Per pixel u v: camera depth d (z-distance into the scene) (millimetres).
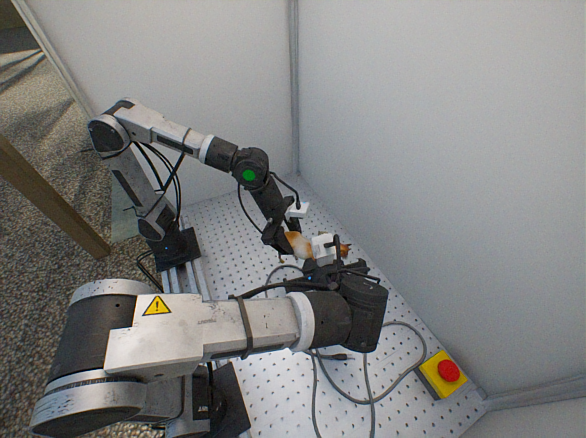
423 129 439
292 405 521
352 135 635
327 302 252
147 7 538
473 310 476
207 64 664
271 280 723
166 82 648
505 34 289
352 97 583
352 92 577
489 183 368
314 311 237
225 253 789
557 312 342
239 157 454
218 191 962
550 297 344
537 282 353
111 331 167
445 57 362
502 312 421
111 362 155
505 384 465
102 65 567
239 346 201
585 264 295
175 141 437
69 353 159
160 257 718
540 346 380
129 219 1895
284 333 222
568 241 304
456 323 530
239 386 511
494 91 321
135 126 416
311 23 624
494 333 450
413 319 642
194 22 593
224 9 602
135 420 273
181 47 614
